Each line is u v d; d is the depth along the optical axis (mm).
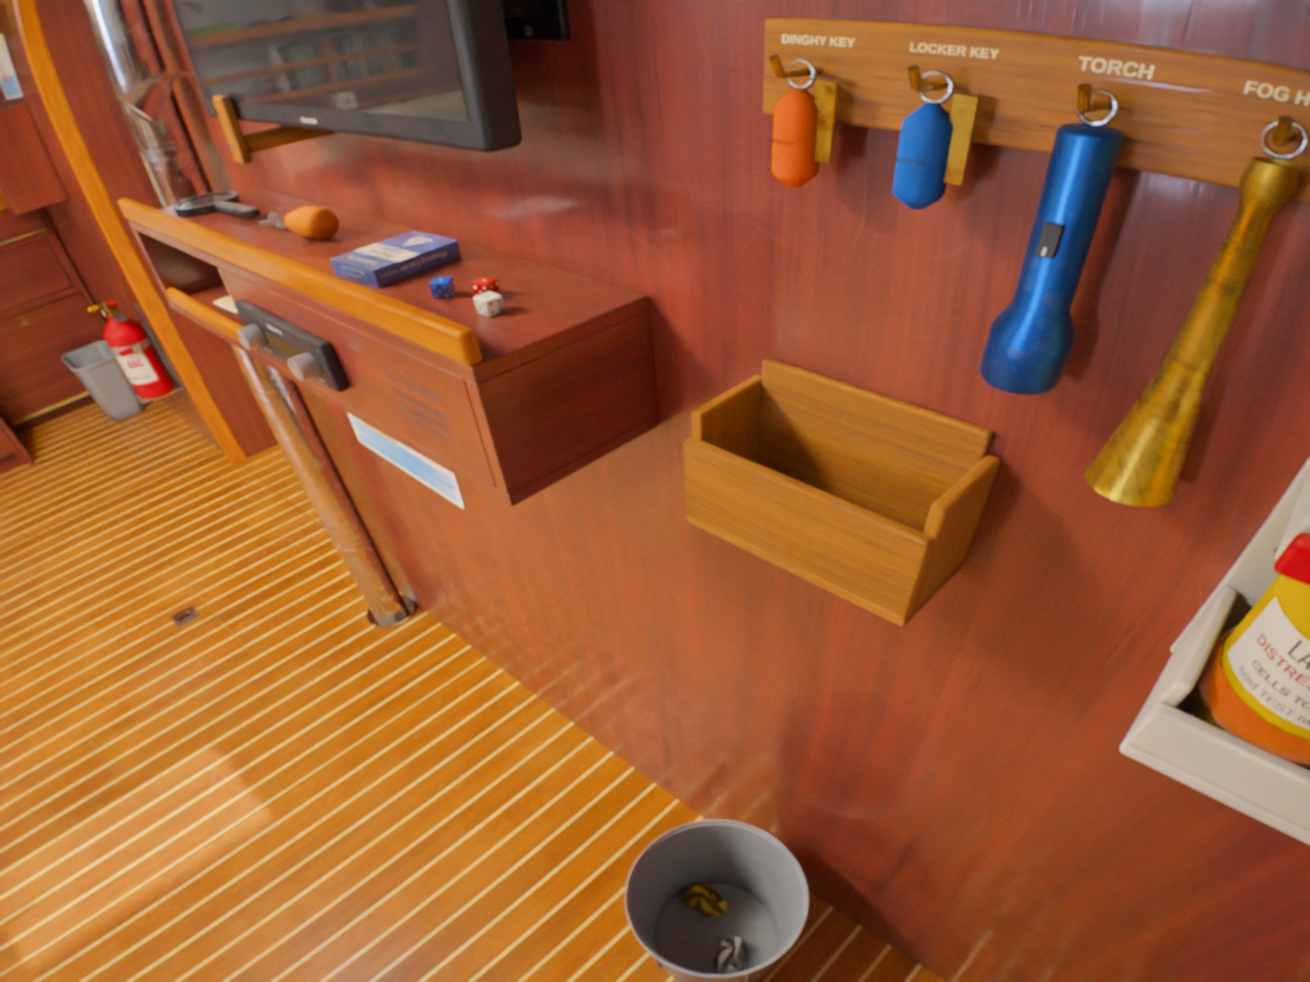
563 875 1241
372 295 545
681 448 693
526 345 530
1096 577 476
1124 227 344
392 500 1395
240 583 1854
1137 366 381
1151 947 670
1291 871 497
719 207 499
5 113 1628
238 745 1462
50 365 2473
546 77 526
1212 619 389
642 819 1323
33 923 1129
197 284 986
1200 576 425
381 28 469
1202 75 275
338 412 1298
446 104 475
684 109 468
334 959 1119
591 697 1317
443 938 1152
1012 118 337
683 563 818
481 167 637
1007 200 374
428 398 580
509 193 634
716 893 1202
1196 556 420
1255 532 387
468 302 596
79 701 1551
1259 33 258
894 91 365
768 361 546
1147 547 439
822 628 717
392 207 773
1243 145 281
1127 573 459
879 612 510
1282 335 324
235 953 1120
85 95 1530
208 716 1521
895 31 345
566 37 485
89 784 1379
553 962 1120
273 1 530
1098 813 609
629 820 1322
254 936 1146
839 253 460
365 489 1473
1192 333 321
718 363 591
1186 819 543
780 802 1045
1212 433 374
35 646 1685
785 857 1024
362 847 1285
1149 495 374
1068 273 344
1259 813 354
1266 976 577
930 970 1081
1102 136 296
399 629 1715
